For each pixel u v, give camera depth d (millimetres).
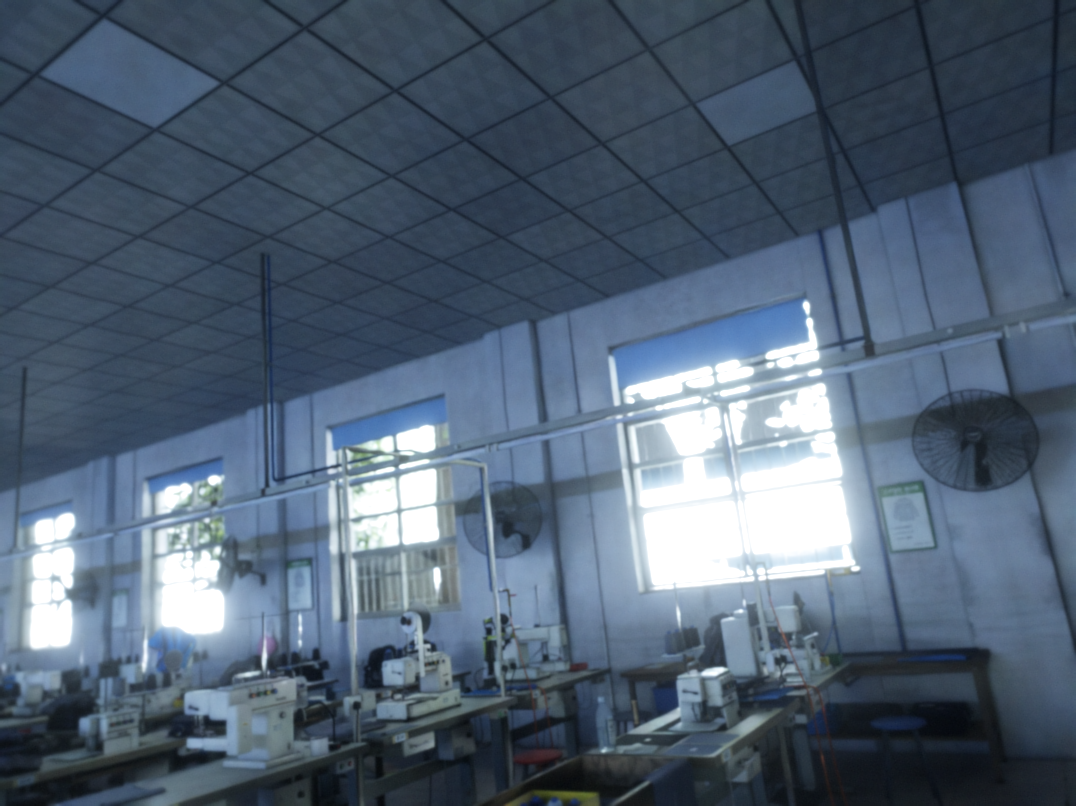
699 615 6404
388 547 8599
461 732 4692
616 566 6879
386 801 5623
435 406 8381
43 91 3763
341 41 3641
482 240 5849
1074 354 5237
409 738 4060
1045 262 5404
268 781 3298
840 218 3386
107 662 6035
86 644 11177
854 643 5732
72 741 6980
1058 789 4325
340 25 3541
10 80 3666
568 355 7471
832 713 5218
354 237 5586
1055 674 4953
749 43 3958
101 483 11565
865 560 5770
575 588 7074
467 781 4820
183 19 3408
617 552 6893
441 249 5927
